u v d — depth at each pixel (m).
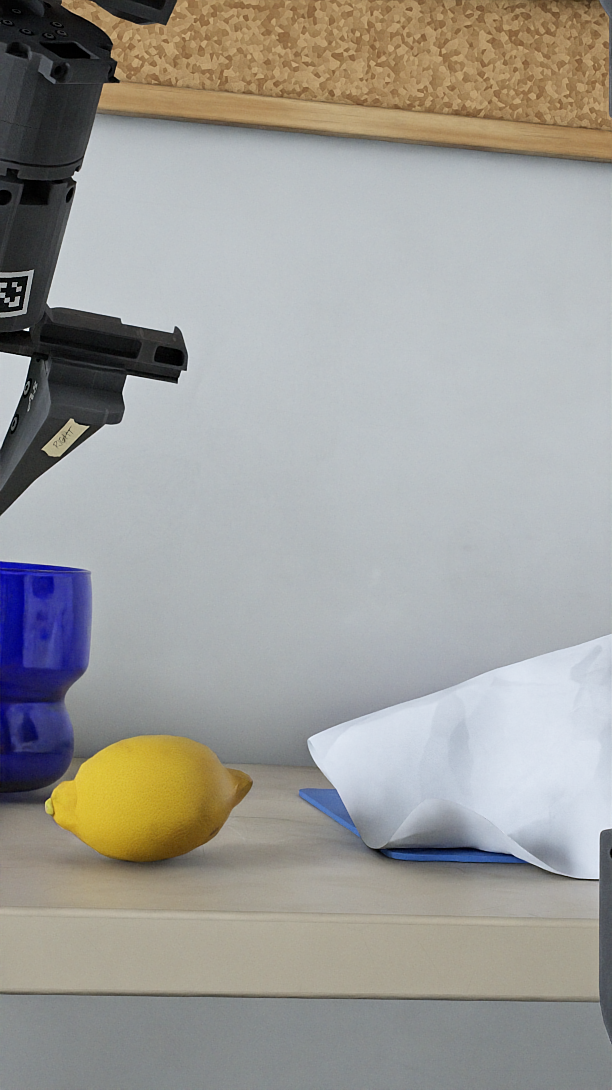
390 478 1.117
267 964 0.702
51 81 0.680
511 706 0.866
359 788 0.852
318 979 0.706
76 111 0.701
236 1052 1.109
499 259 1.126
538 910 0.737
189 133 1.091
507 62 1.115
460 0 1.109
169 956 0.696
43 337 0.769
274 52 1.090
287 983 0.704
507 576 1.131
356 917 0.710
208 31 1.083
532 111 1.119
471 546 1.127
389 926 0.711
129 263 1.086
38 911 0.688
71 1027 1.091
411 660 1.122
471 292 1.123
